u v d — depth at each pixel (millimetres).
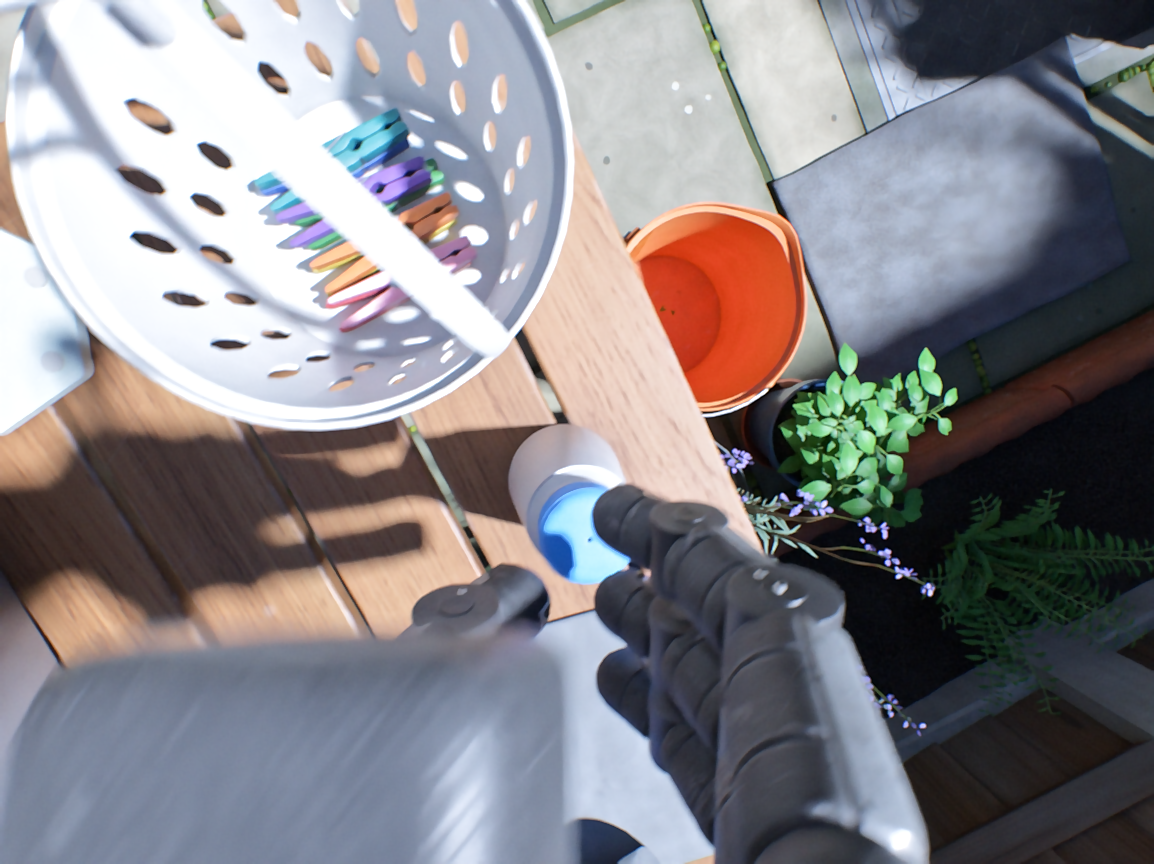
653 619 176
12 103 185
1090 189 1085
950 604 971
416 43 255
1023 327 1123
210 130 263
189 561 333
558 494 245
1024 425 1007
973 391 1131
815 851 77
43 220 195
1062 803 847
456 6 218
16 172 187
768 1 1001
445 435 336
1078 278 1107
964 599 968
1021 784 927
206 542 332
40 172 194
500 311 241
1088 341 1144
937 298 1091
